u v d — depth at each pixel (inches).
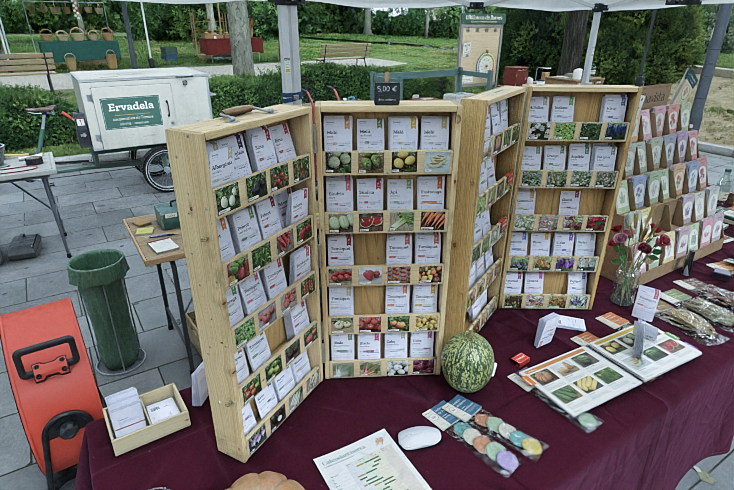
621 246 75.10
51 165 148.00
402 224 52.10
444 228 52.68
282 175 44.45
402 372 60.42
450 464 48.65
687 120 94.15
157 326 121.43
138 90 191.66
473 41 289.02
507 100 62.21
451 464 48.65
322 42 1026.17
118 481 46.63
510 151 64.62
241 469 47.96
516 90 58.06
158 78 194.33
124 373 105.02
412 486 46.26
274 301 47.40
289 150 47.34
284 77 116.79
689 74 92.02
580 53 407.09
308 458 49.21
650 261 73.69
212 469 47.93
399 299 57.82
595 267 71.88
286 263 52.27
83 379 68.50
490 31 293.24
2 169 142.36
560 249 72.18
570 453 49.98
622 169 65.59
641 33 398.63
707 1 145.57
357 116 49.51
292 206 47.48
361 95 358.87
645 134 87.76
